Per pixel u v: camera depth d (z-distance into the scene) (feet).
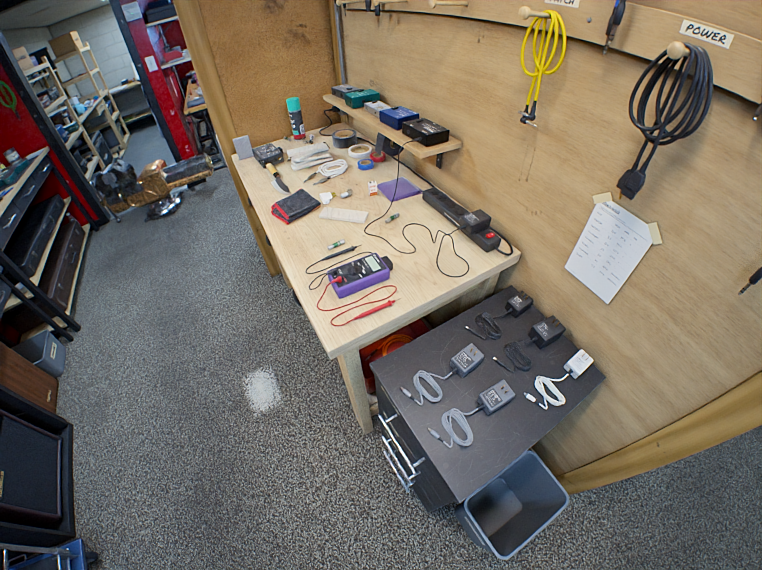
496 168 2.631
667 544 3.083
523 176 2.406
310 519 3.720
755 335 1.245
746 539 2.842
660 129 1.186
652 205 1.581
